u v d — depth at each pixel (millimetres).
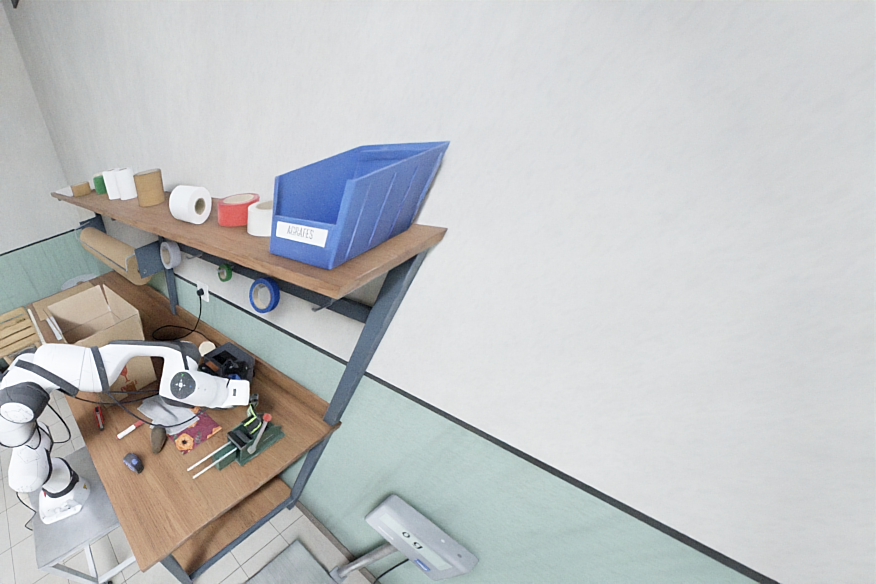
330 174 507
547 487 554
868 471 303
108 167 1547
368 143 531
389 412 778
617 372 413
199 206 751
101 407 1197
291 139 647
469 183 447
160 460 961
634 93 311
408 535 759
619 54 308
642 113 312
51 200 2400
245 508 1460
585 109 339
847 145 247
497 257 460
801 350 302
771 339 312
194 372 621
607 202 356
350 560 1371
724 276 317
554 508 561
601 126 335
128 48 958
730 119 279
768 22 250
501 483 622
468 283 506
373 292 657
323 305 715
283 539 1502
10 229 2370
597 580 558
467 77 400
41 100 1937
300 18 527
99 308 1289
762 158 276
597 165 349
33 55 1678
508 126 391
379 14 441
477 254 478
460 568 668
